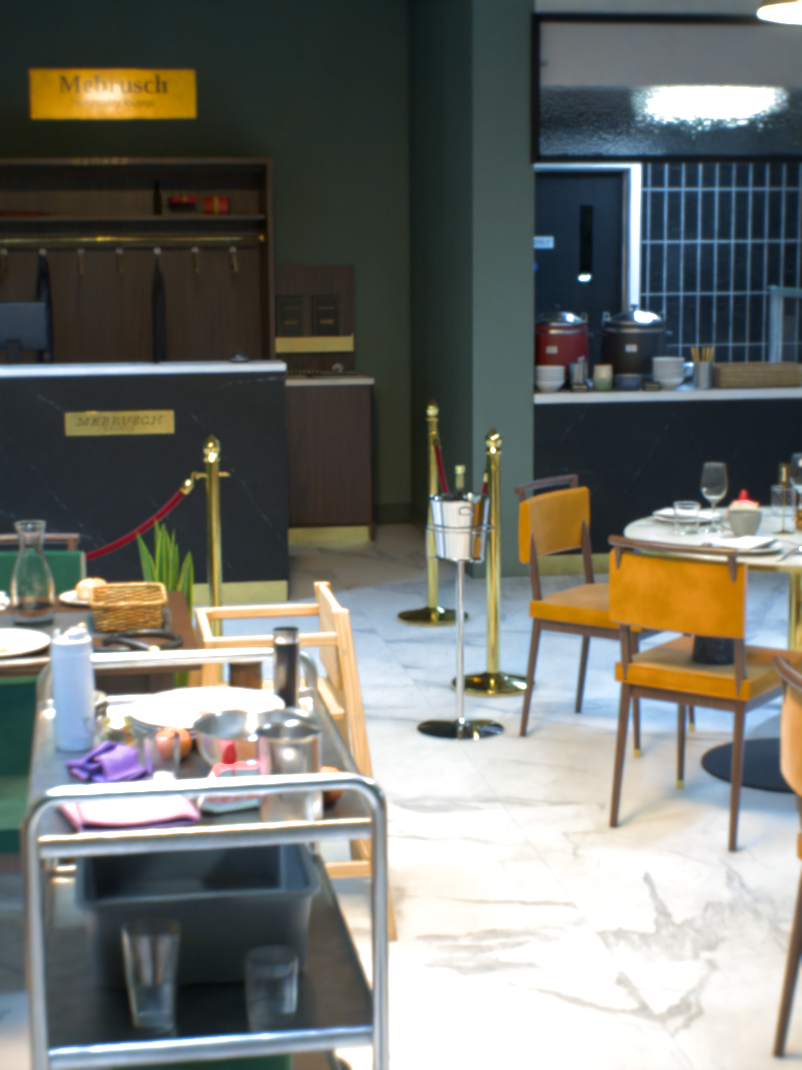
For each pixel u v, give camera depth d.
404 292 10.564
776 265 10.891
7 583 5.162
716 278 10.845
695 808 5.413
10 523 8.232
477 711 6.532
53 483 8.235
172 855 3.386
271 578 8.461
